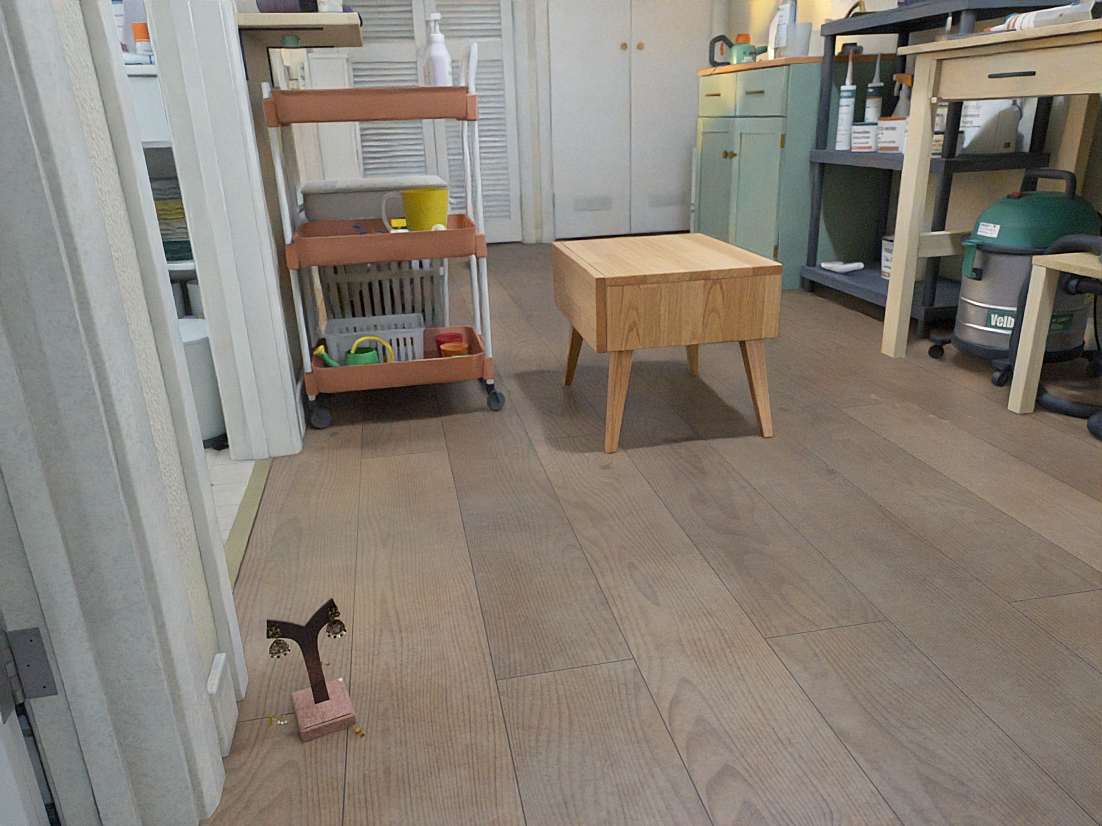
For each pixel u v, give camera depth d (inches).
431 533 57.79
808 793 35.13
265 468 69.38
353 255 72.30
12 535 28.97
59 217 26.21
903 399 80.24
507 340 106.10
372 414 81.36
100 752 31.99
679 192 186.79
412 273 88.23
